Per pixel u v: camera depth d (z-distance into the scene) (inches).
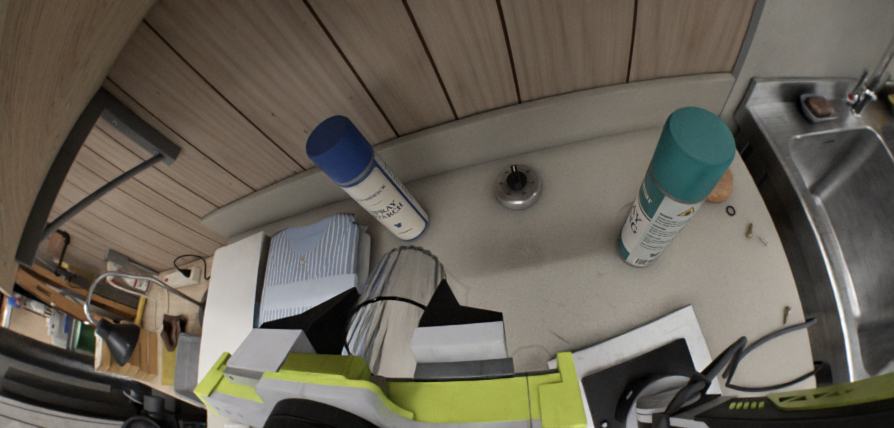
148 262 34.32
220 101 14.05
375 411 3.35
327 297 16.89
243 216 24.10
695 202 8.38
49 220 19.10
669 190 8.57
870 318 10.70
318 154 11.90
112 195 18.91
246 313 19.89
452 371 4.40
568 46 13.48
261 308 18.45
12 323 63.62
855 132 10.42
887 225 8.92
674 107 15.77
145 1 5.68
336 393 3.40
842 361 7.26
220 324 20.48
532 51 13.85
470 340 4.41
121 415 39.65
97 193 10.20
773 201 15.40
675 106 15.69
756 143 14.88
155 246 29.72
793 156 14.54
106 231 24.47
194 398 23.30
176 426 44.44
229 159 18.61
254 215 24.16
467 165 20.88
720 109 15.40
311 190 21.86
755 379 9.97
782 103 13.77
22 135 2.10
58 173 7.40
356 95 15.69
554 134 18.38
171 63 10.77
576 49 13.61
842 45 7.57
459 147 19.14
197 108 13.99
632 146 17.68
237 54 11.75
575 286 15.59
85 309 13.82
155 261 34.12
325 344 5.97
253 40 11.33
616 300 14.56
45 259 29.72
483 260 17.90
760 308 11.24
